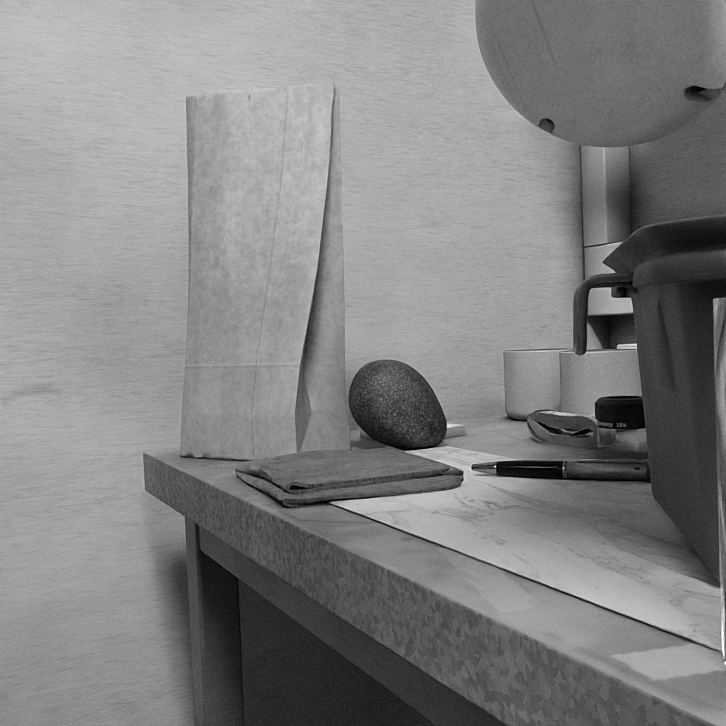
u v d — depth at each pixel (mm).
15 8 838
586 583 330
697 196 1073
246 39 954
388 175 1045
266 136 727
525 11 302
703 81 290
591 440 700
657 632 278
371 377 720
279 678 982
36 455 852
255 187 723
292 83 982
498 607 309
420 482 543
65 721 868
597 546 385
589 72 307
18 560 845
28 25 844
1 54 833
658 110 305
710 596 308
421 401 718
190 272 740
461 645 319
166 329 914
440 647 333
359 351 1028
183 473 672
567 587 326
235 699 778
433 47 1074
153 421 908
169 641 919
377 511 480
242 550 549
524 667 285
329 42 1004
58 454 862
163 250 912
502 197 1129
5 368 838
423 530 429
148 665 909
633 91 304
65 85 862
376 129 1036
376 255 1038
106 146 882
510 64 320
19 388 844
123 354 893
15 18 839
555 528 422
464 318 1101
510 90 328
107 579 887
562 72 312
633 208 1171
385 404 710
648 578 333
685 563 352
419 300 1068
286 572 480
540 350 987
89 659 879
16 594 845
